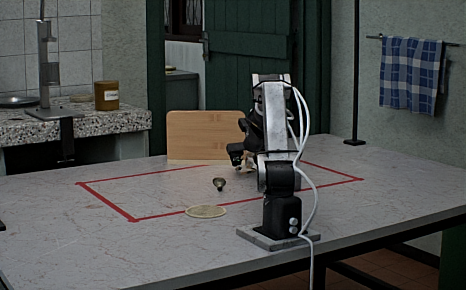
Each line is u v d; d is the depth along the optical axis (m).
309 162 2.215
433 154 3.063
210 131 2.171
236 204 1.766
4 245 1.453
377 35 3.279
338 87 3.580
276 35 3.707
